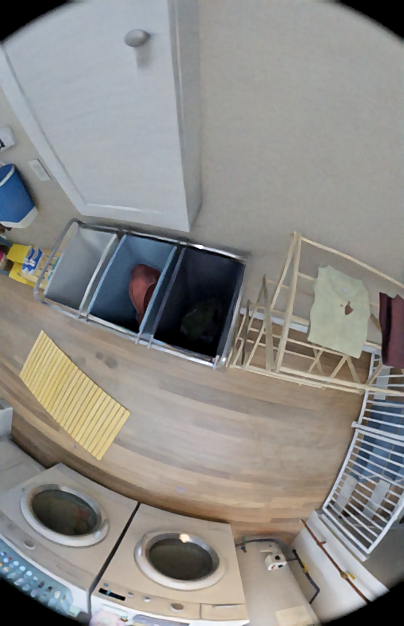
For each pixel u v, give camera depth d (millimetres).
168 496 1060
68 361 1298
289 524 947
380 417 1024
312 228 487
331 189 347
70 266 778
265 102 219
